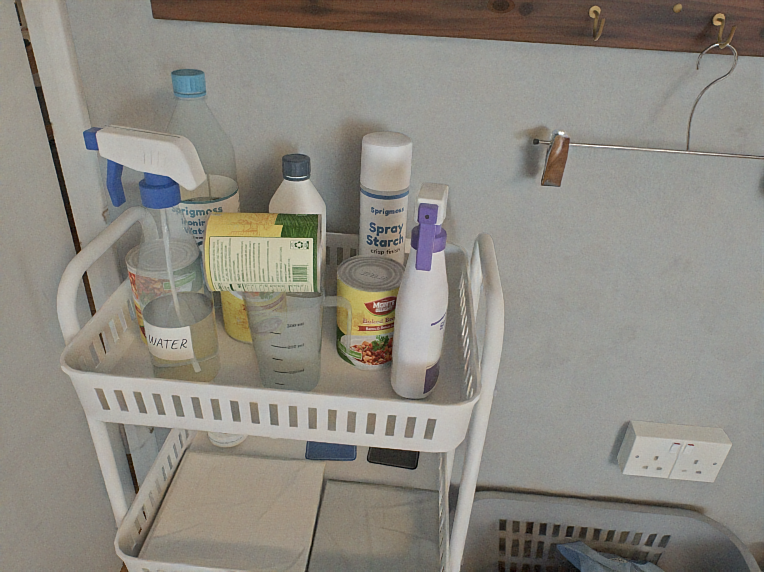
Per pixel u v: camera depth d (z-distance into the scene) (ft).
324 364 2.117
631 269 2.653
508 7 2.091
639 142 2.362
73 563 3.022
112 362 2.051
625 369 2.938
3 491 2.421
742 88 2.229
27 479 2.579
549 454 3.275
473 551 3.429
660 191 2.458
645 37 2.106
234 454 2.800
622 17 2.079
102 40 2.323
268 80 2.352
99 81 2.407
